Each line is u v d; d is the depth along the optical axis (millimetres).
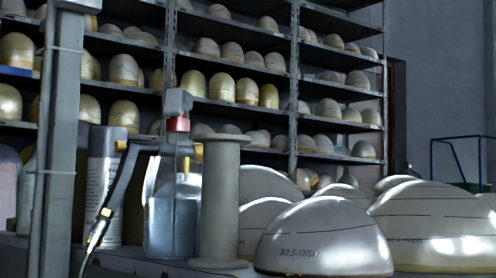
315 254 609
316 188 4493
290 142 4117
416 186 749
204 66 3986
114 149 913
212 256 695
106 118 3841
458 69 6429
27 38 3049
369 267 616
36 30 3250
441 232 698
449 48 6354
